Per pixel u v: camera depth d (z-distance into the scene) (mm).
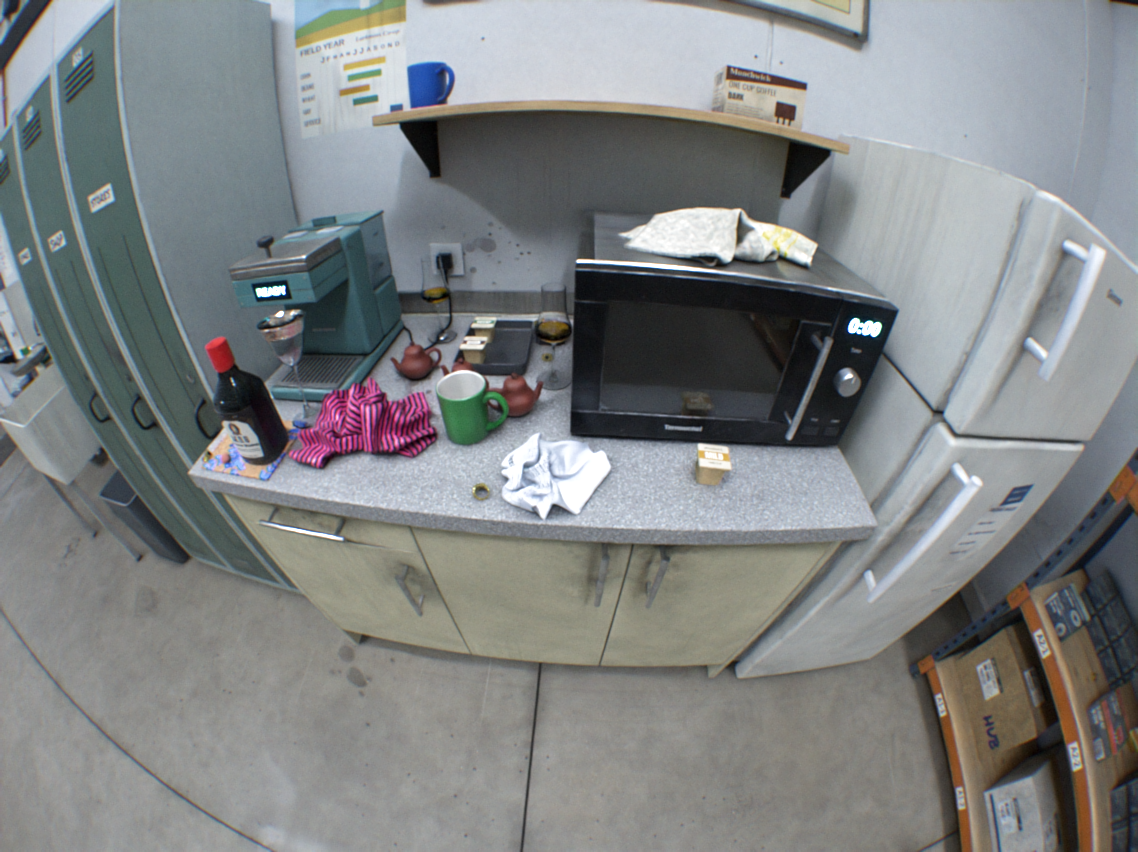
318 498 563
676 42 616
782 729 960
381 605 897
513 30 621
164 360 622
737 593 737
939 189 412
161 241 478
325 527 689
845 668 1085
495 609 833
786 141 719
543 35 628
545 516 553
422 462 630
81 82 228
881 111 619
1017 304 304
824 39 547
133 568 1211
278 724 907
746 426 635
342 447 611
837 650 952
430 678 1121
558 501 544
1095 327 269
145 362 628
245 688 972
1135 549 388
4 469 1422
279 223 807
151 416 739
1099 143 360
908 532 565
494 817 794
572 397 622
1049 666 448
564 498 581
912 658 1053
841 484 595
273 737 868
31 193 324
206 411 706
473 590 781
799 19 526
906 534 569
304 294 601
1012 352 330
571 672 1163
